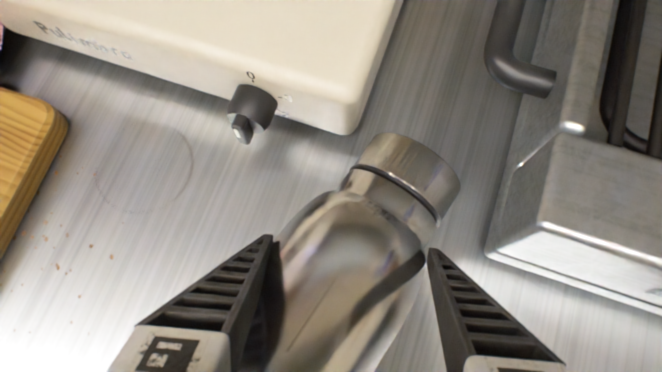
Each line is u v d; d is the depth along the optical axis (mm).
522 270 253
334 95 220
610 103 218
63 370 239
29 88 289
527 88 217
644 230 173
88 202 266
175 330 136
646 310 246
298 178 270
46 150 265
